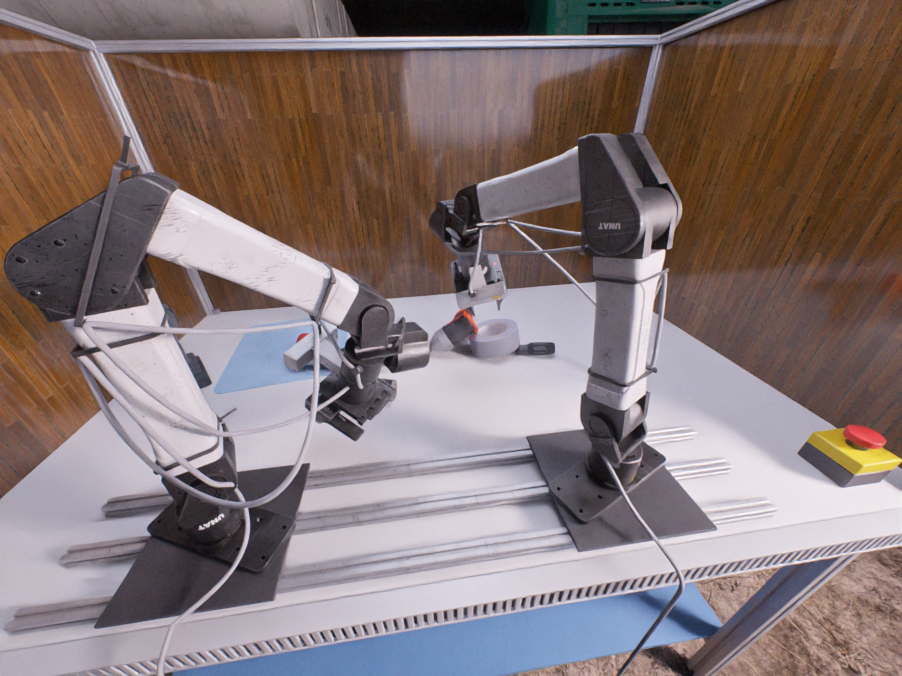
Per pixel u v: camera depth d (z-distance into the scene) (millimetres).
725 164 771
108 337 282
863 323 561
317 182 990
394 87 898
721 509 466
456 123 958
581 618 907
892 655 990
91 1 1536
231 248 304
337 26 2768
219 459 378
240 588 394
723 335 815
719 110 773
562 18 3731
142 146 892
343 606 400
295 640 387
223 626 387
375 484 540
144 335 293
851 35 543
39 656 369
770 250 693
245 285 326
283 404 720
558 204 417
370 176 1000
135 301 278
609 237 344
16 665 363
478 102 939
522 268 1215
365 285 422
